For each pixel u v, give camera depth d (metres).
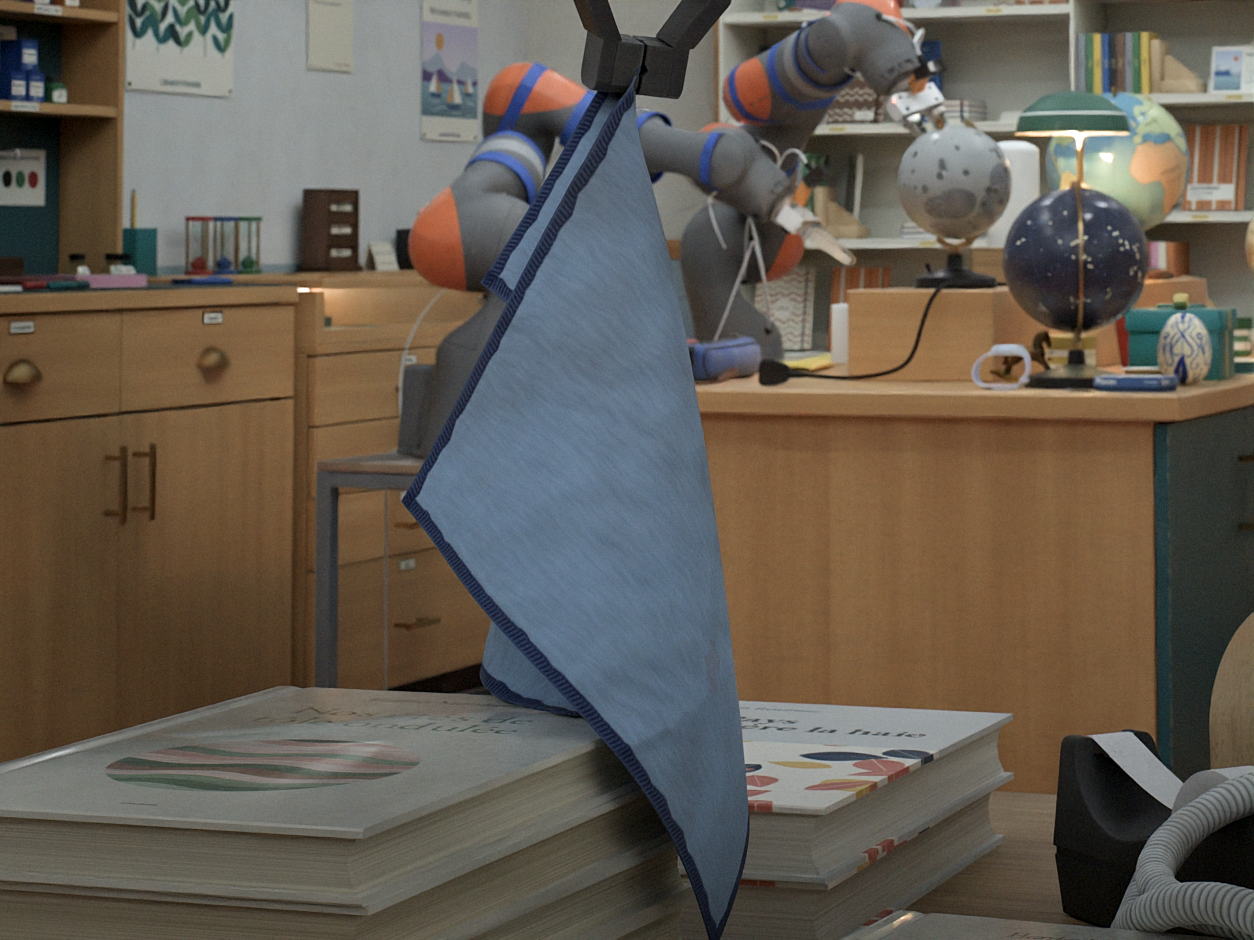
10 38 6.238
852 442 4.299
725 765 1.027
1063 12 7.593
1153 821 1.197
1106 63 7.566
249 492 6.018
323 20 7.407
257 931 0.855
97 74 6.366
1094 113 5.150
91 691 5.513
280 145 7.220
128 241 6.476
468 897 0.910
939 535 4.248
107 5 6.369
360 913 0.842
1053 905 1.225
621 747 0.986
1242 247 7.693
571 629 0.992
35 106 6.084
